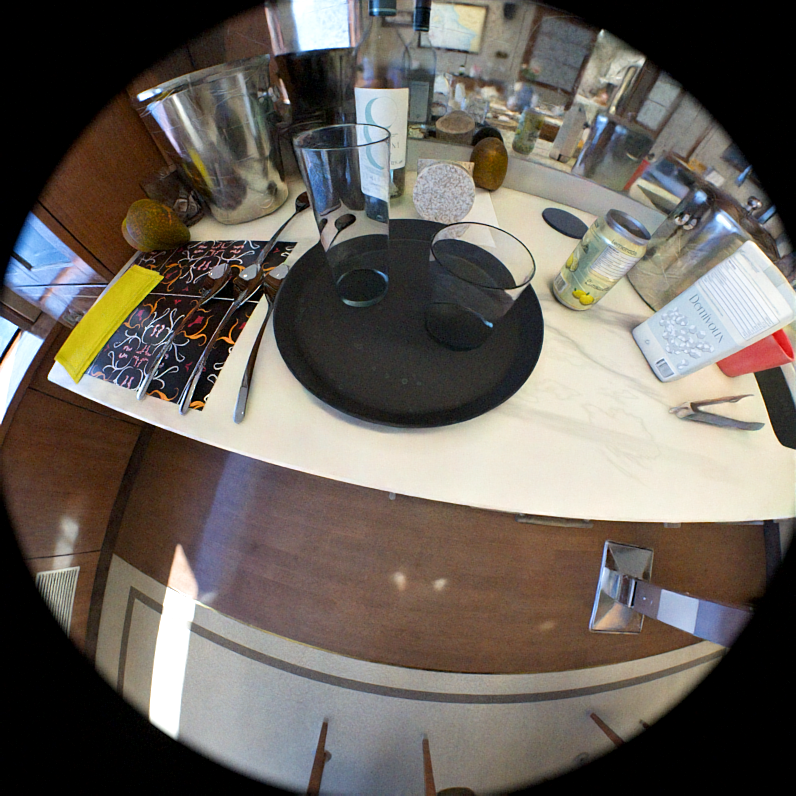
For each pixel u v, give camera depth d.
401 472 0.191
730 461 0.200
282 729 0.578
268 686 0.658
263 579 0.845
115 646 0.600
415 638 0.787
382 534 0.951
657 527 0.959
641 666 0.674
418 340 0.237
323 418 0.206
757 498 0.179
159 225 0.240
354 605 0.832
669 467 0.197
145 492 0.931
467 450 0.200
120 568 0.766
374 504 0.999
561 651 0.749
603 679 0.672
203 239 0.310
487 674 0.722
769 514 0.169
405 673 0.725
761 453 0.204
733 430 0.217
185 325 0.240
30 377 0.443
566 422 0.214
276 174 0.295
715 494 0.184
